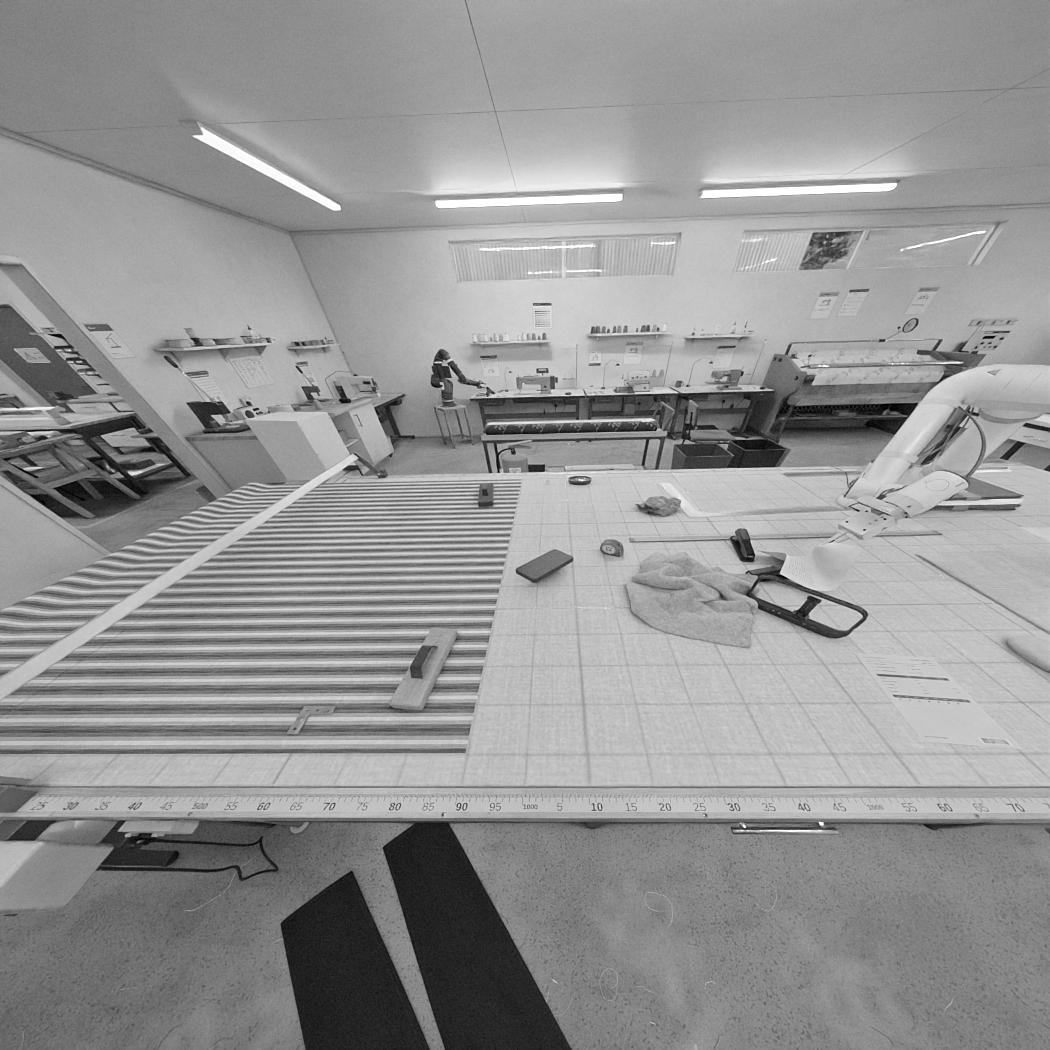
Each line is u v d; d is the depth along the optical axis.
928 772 0.555
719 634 0.795
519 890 1.007
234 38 1.249
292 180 2.348
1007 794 0.527
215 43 1.268
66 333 2.016
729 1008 0.825
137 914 0.985
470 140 1.973
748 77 1.529
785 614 0.836
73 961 0.913
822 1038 0.787
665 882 1.013
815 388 4.165
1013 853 1.048
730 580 0.880
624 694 0.686
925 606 0.872
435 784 0.559
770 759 0.578
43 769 0.594
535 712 0.659
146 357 2.328
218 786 0.566
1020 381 0.820
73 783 0.574
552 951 0.907
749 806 0.523
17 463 4.685
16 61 1.323
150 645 0.827
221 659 0.785
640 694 0.685
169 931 0.955
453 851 1.081
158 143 1.908
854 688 0.685
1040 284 3.917
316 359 3.989
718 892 0.993
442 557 1.114
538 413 4.789
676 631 0.813
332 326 4.250
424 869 1.047
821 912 0.954
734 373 4.345
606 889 1.004
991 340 3.656
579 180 2.561
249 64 1.371
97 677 0.752
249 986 0.871
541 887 1.011
